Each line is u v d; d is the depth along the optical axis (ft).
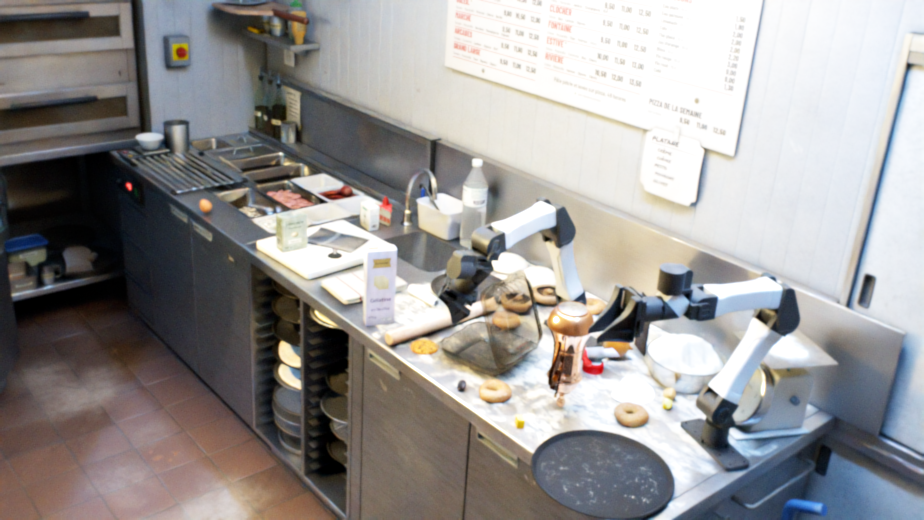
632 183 9.202
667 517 6.423
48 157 13.152
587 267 9.731
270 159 13.555
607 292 9.578
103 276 14.336
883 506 7.732
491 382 7.789
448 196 11.299
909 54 6.758
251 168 13.389
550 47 9.638
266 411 11.370
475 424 7.555
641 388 8.004
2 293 11.949
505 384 7.768
